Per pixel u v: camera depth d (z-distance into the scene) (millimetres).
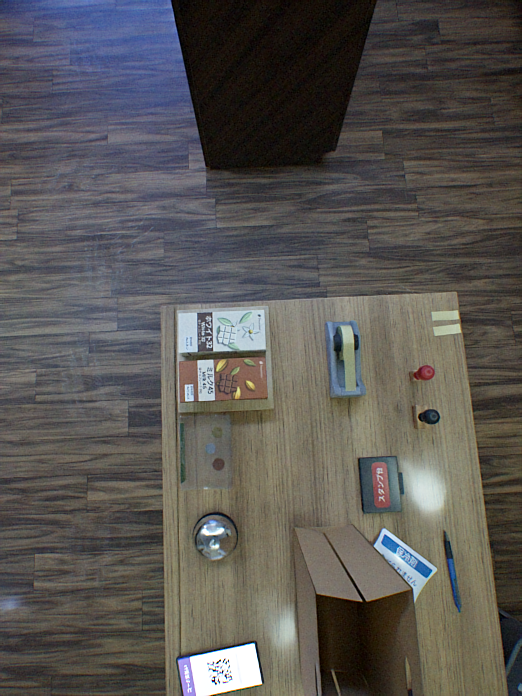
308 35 1221
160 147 1875
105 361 1715
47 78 1948
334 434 765
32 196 1847
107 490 1629
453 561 717
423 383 777
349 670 697
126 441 1659
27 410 1688
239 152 1738
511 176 1816
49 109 1920
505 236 1771
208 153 1736
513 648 1256
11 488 1637
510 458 1617
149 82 1933
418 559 717
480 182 1815
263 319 736
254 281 1759
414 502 742
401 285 1743
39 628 1549
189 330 736
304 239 1786
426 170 1829
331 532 719
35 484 1638
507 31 1941
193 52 1260
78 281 1776
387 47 1939
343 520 740
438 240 1774
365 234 1785
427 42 1939
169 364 793
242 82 1380
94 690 1510
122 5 2008
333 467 756
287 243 1785
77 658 1530
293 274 1761
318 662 438
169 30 1979
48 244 1807
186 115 1899
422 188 1815
